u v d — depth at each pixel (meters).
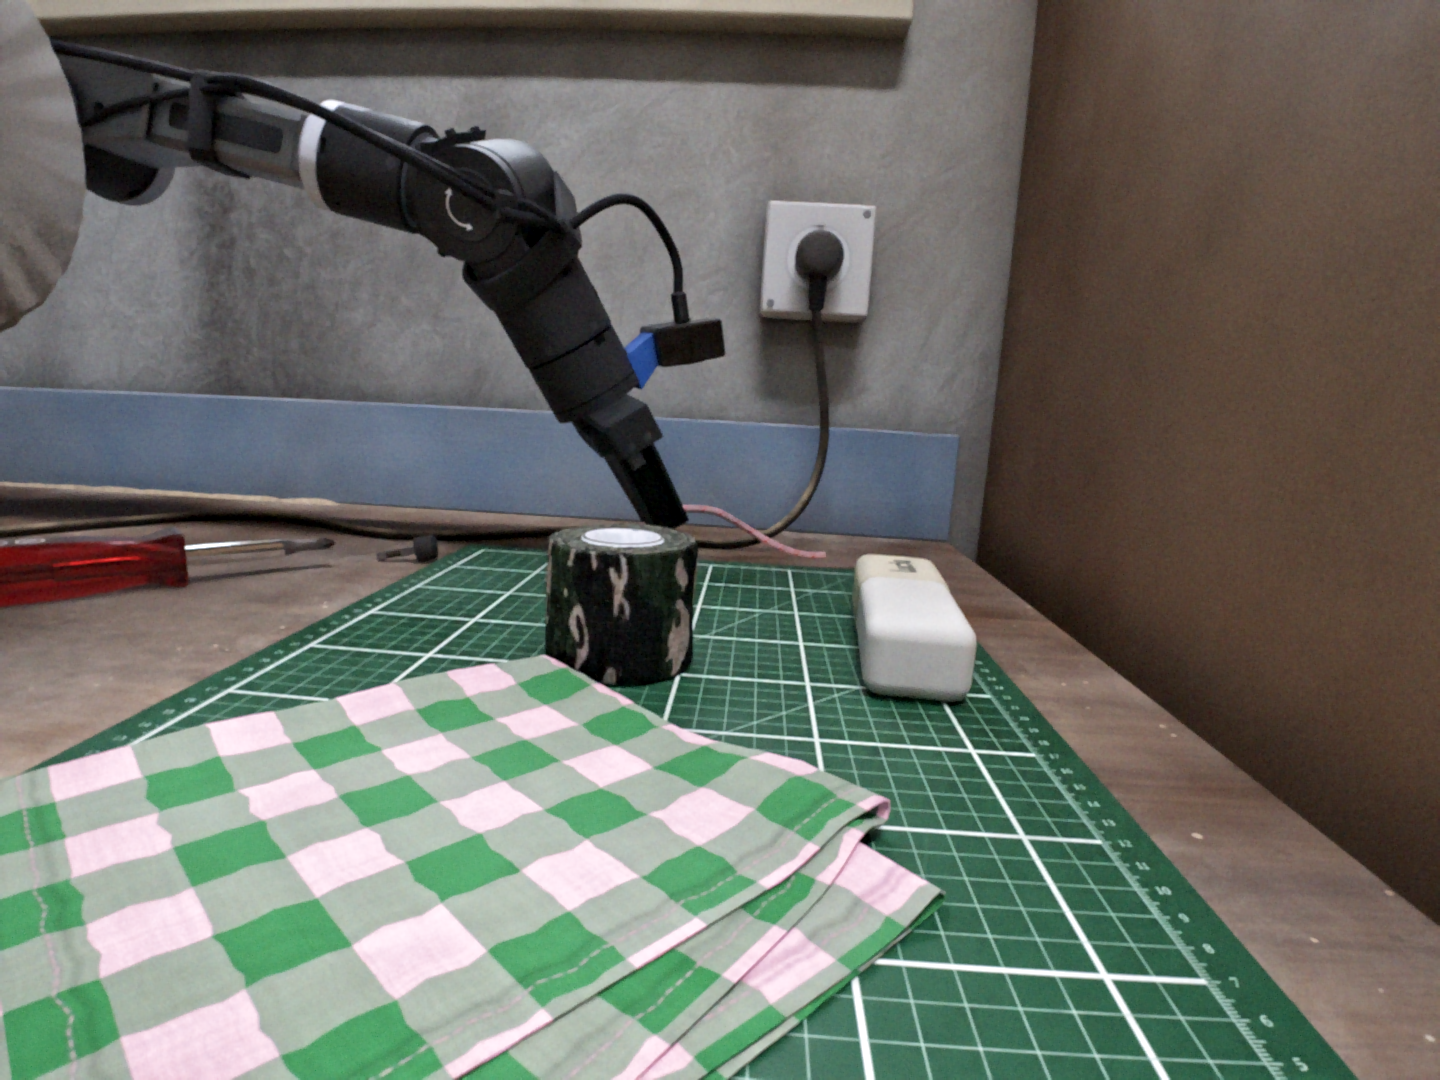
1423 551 0.214
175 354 0.678
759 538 0.530
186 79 0.386
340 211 0.415
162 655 0.292
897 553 0.586
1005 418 0.610
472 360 0.664
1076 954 0.151
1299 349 0.272
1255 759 0.283
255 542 0.412
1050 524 0.504
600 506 0.661
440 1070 0.113
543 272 0.408
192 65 0.627
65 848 0.158
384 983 0.129
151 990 0.123
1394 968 0.153
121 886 0.147
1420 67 0.219
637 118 0.616
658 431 0.413
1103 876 0.178
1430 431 0.214
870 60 0.597
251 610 0.356
